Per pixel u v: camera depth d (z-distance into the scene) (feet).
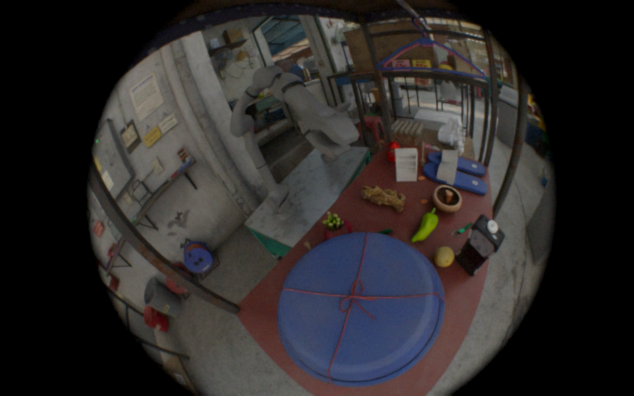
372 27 1.884
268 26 9.320
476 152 4.306
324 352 0.509
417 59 1.922
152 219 2.759
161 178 2.827
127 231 0.474
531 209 1.856
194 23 0.394
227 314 2.793
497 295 1.392
